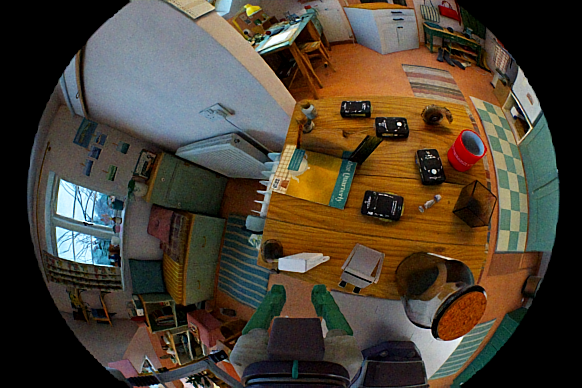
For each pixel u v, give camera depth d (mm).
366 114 406
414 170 332
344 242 371
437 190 294
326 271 370
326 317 125
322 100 510
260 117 600
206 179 1497
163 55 226
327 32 1418
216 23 188
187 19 124
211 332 1006
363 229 359
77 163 447
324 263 378
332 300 153
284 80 1464
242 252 1420
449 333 60
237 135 728
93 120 491
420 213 304
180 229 1144
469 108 727
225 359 643
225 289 1404
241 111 569
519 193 371
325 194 418
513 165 429
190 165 1305
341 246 371
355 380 166
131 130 794
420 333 237
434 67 930
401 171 347
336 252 373
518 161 377
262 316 124
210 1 428
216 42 228
